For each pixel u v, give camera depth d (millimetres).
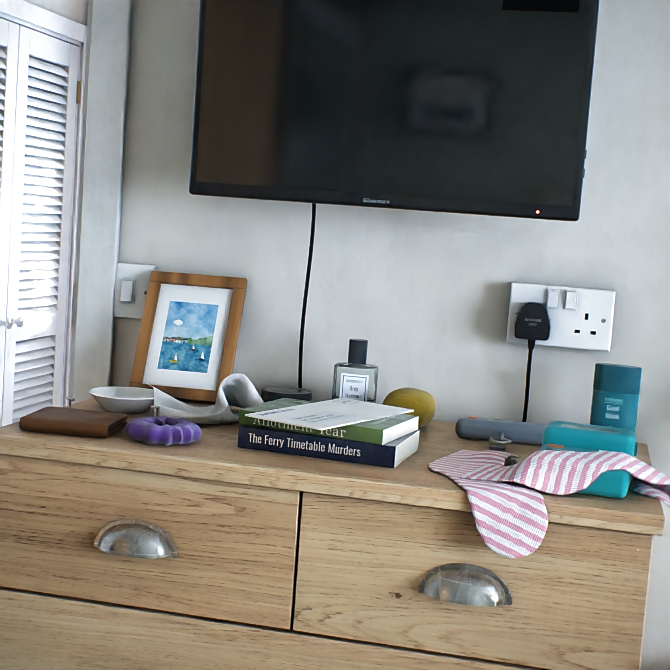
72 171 4225
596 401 1599
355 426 1386
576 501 1272
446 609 1305
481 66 1570
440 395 1746
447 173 1592
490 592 1273
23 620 1422
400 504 1307
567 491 1289
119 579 1390
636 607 1259
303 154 1633
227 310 1775
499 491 1273
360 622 1328
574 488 1289
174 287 1797
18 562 1417
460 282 1725
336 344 1774
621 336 1681
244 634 1360
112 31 1798
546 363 1707
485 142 1577
